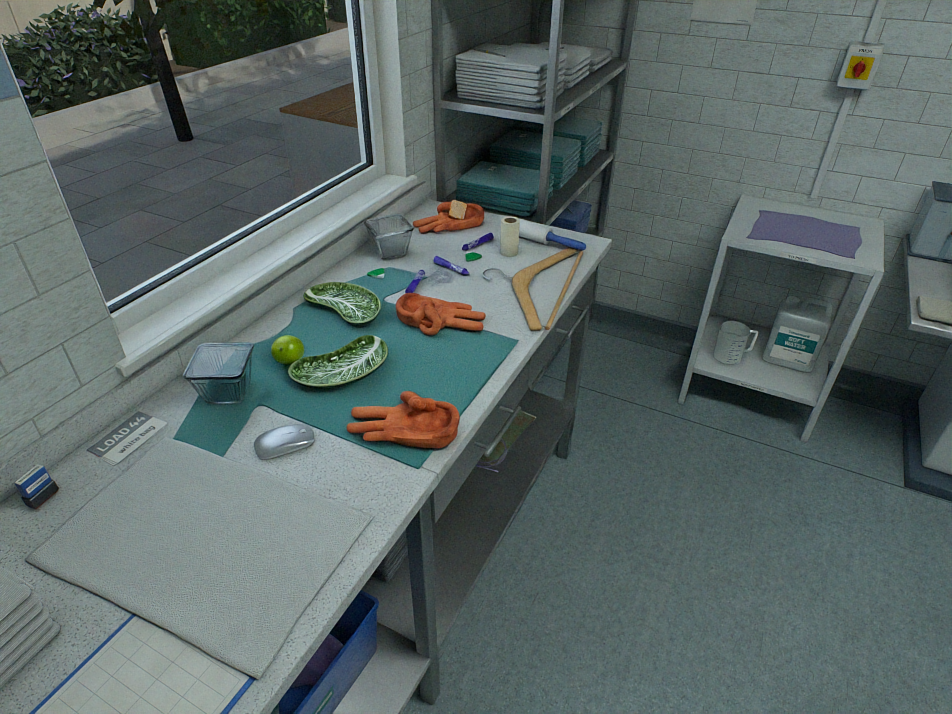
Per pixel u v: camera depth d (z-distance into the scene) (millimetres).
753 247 2173
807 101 2248
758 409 2636
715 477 2340
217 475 1146
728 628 1872
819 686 1739
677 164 2573
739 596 1955
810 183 2384
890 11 2013
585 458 2415
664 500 2254
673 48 2355
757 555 2072
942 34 1985
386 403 1306
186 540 1036
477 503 1933
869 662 1791
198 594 958
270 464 1175
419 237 1906
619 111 2524
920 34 2009
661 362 2889
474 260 1793
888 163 2235
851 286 2488
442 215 1973
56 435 1160
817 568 2034
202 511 1083
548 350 1703
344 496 1114
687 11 2271
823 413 2617
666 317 2970
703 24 2269
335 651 1519
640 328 3066
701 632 1862
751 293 2718
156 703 833
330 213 1792
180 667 871
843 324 2608
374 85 1851
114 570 990
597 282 3042
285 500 1101
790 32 2163
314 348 1457
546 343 1665
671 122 2499
